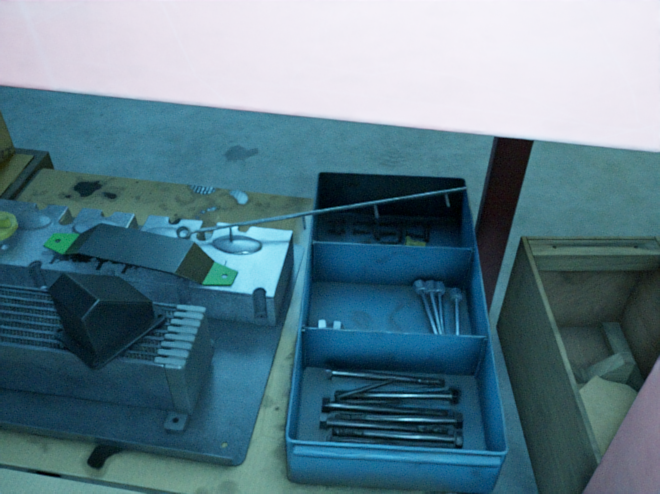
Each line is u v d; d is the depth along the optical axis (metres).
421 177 1.082
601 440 0.889
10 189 1.199
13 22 0.150
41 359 0.802
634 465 0.274
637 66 0.132
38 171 1.240
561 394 0.844
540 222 1.370
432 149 1.562
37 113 1.660
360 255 0.980
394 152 1.551
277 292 0.942
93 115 1.656
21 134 1.589
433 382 0.876
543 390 0.912
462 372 0.890
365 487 0.780
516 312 1.037
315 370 0.899
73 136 1.585
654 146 0.143
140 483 0.781
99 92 0.159
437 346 0.856
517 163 0.942
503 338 1.110
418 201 1.116
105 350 0.778
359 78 0.145
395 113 0.149
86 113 1.662
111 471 0.792
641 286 1.058
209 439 0.823
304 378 0.889
